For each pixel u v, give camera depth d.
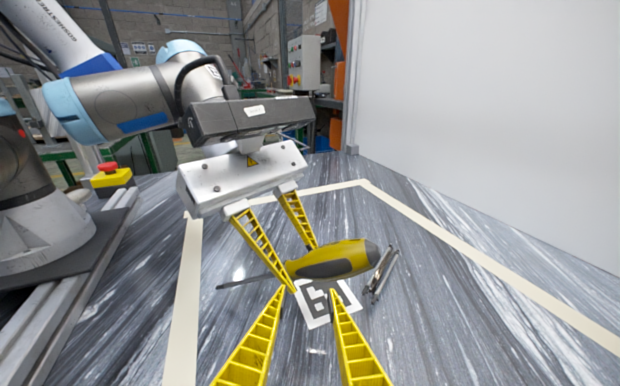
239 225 0.222
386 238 0.422
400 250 0.392
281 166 0.262
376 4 0.682
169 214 0.508
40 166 0.309
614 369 0.229
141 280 0.339
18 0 0.229
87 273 0.314
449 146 0.544
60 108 0.199
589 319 0.276
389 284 0.327
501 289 0.317
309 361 0.238
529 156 0.406
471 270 0.349
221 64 0.192
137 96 0.225
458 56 0.490
